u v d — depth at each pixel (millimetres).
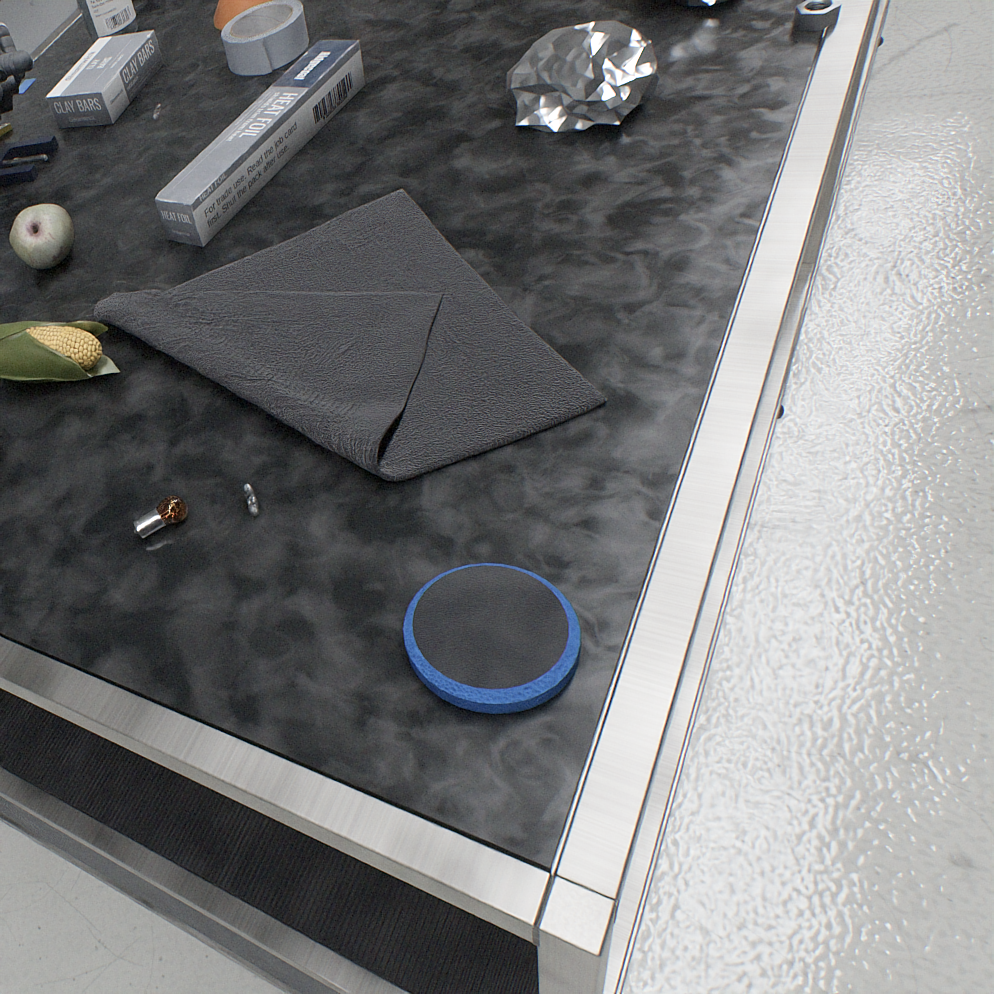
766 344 628
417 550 621
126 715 619
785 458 1448
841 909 1055
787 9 867
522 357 694
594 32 873
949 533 1284
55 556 743
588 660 530
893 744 1143
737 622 1309
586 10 997
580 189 805
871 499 1355
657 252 722
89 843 1105
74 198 1145
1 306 1036
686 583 538
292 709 577
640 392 640
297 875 993
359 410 702
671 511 573
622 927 855
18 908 1420
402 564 618
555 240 774
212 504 718
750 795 1163
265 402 743
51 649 681
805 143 742
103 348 910
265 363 789
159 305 904
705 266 694
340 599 618
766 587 1327
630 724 498
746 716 1225
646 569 553
